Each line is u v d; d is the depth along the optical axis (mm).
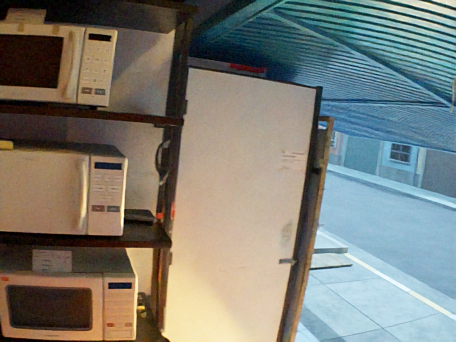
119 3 1219
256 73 1998
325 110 3283
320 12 1152
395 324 3714
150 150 1818
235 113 1898
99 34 1213
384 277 5113
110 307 1366
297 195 2115
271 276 2154
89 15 1402
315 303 4183
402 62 1356
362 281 4937
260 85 1919
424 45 1099
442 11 815
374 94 2075
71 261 1424
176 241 1907
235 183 1966
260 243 2085
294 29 1401
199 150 1866
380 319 3835
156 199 1872
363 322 3762
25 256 1384
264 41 1708
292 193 2101
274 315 2218
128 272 1518
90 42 1208
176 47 1589
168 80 1787
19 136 1582
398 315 3932
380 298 4398
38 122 1605
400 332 3532
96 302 1343
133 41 1693
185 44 1441
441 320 3764
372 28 1135
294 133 2038
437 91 1547
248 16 1369
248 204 2015
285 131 2017
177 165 1837
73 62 1164
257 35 1628
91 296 1336
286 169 2059
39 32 1138
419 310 4055
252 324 2173
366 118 3017
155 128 1807
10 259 1325
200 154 1871
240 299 2108
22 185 1187
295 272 2207
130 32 1679
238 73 1862
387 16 998
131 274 1399
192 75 1786
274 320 2226
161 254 1579
